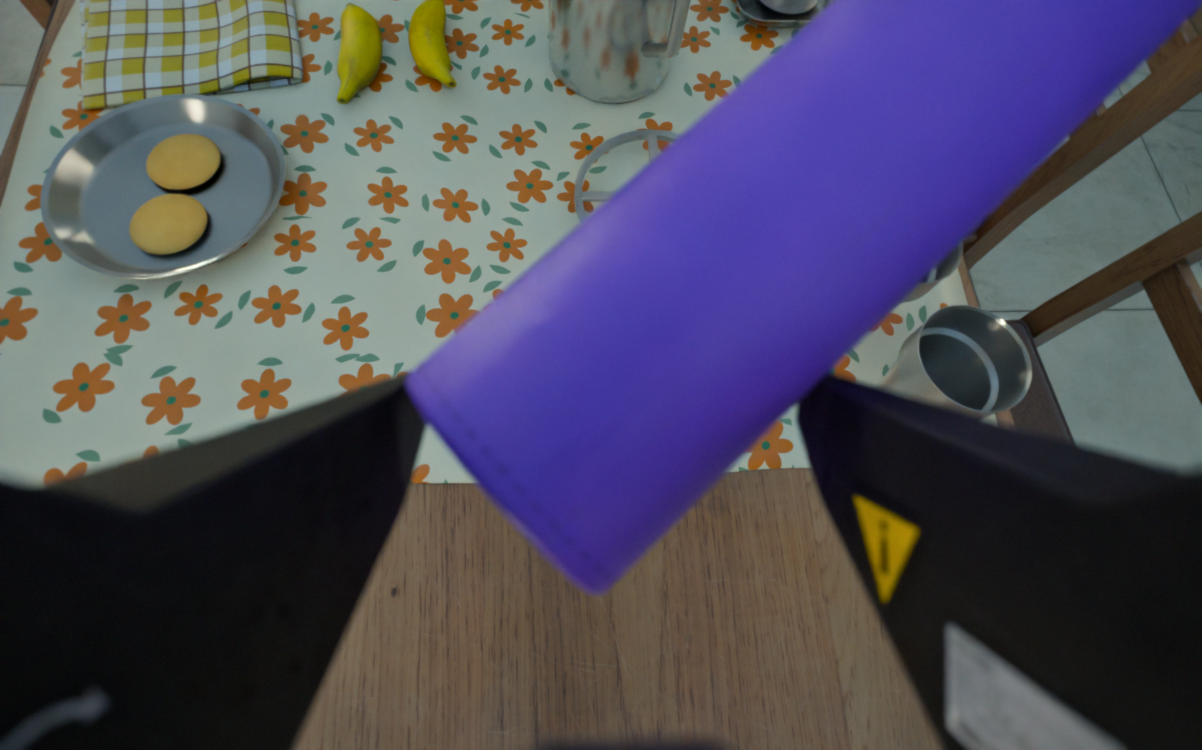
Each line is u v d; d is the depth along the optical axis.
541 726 0.395
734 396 0.086
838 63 0.094
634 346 0.084
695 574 0.438
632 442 0.083
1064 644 0.055
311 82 0.569
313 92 0.565
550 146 0.565
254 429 0.073
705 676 0.414
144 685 0.052
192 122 0.537
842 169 0.088
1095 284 0.810
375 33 0.566
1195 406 1.388
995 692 0.063
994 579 0.063
